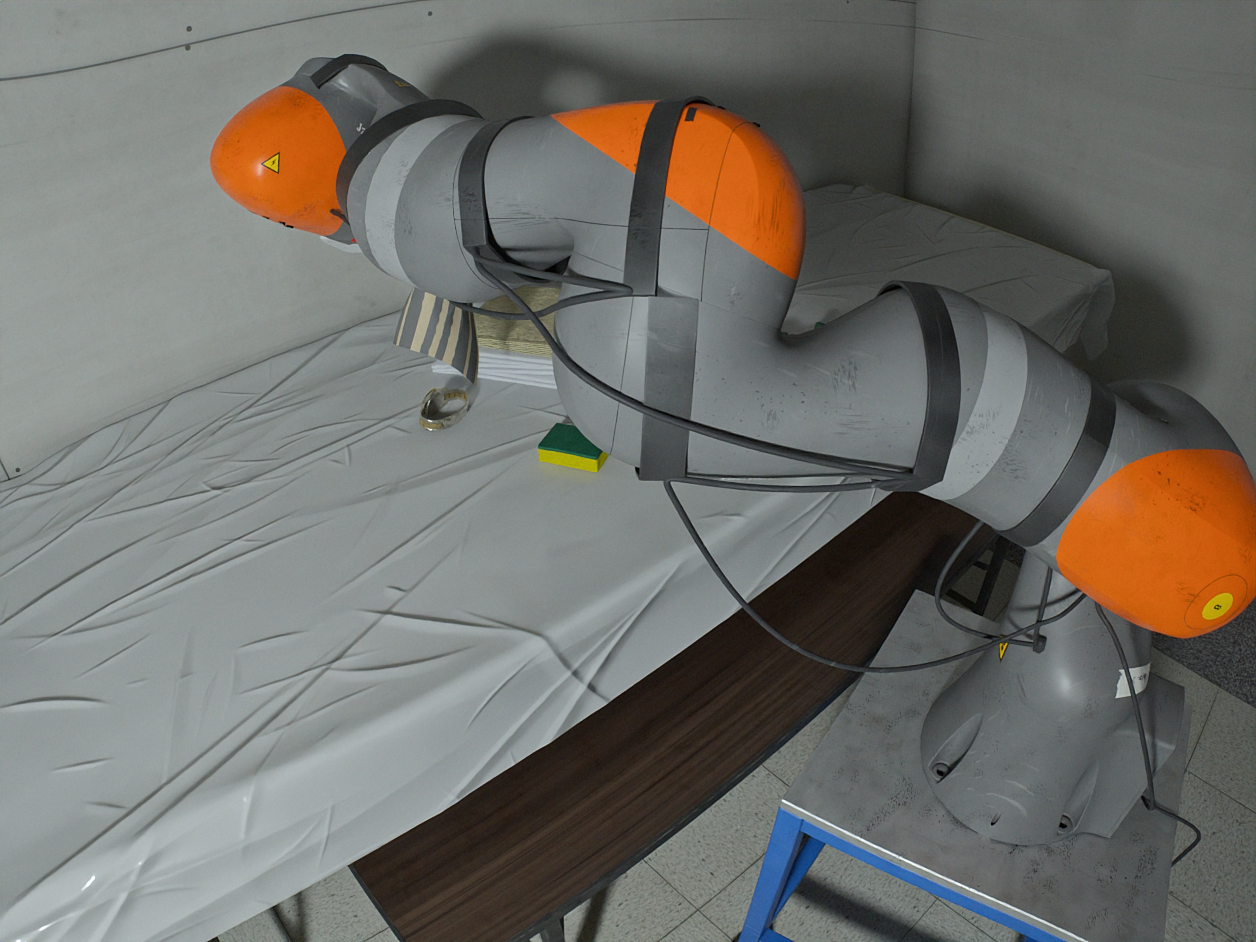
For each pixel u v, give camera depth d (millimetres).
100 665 682
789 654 1094
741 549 893
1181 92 1488
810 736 1469
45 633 714
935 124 2118
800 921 1139
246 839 555
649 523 868
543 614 747
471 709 689
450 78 1217
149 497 928
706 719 1006
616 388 435
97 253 948
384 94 549
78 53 806
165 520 888
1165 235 1680
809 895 1180
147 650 706
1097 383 450
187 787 562
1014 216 2048
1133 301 1840
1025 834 634
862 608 1162
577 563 817
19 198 834
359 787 625
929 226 1768
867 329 455
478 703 692
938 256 1584
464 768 710
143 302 1034
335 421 1071
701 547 488
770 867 805
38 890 457
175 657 701
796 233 428
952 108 2045
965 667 845
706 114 413
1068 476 436
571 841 858
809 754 1434
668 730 993
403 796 664
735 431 444
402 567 820
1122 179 1716
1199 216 1580
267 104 563
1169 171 1597
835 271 1497
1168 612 436
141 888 495
